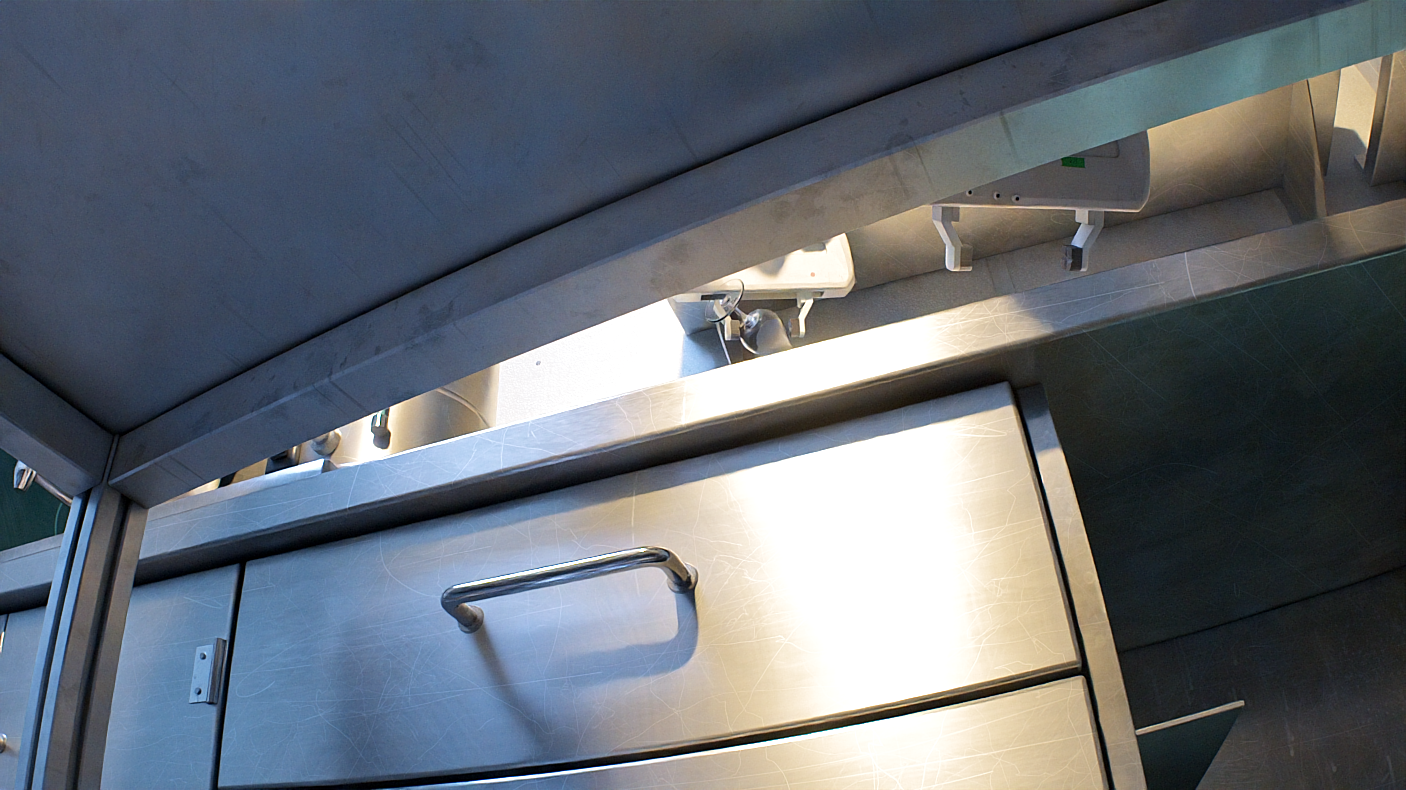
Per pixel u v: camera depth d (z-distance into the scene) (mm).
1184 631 983
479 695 581
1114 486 713
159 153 401
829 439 603
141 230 436
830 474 590
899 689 506
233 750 612
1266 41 348
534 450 641
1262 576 891
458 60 385
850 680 517
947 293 1388
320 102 393
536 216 459
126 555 544
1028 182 681
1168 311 553
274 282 476
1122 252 1331
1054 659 487
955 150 394
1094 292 572
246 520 694
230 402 516
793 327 1094
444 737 572
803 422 617
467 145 422
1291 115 1183
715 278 447
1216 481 723
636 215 440
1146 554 815
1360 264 526
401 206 446
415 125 410
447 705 583
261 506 697
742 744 559
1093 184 686
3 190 400
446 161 428
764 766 506
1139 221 1349
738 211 415
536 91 402
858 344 606
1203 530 790
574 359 1541
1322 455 709
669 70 399
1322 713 887
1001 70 391
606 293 449
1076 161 680
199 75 372
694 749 535
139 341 500
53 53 347
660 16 378
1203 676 959
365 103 397
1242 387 622
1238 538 812
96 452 545
